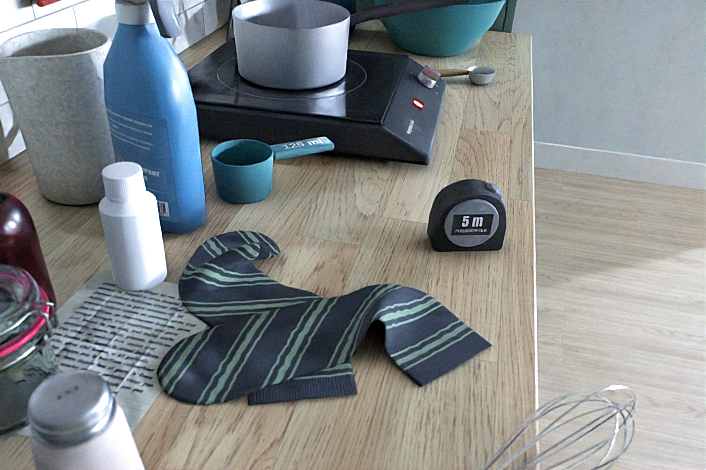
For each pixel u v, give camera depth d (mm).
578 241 2326
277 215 663
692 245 2336
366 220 662
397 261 601
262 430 428
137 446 413
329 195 703
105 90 574
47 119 602
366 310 524
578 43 2522
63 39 654
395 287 561
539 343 1850
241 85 820
